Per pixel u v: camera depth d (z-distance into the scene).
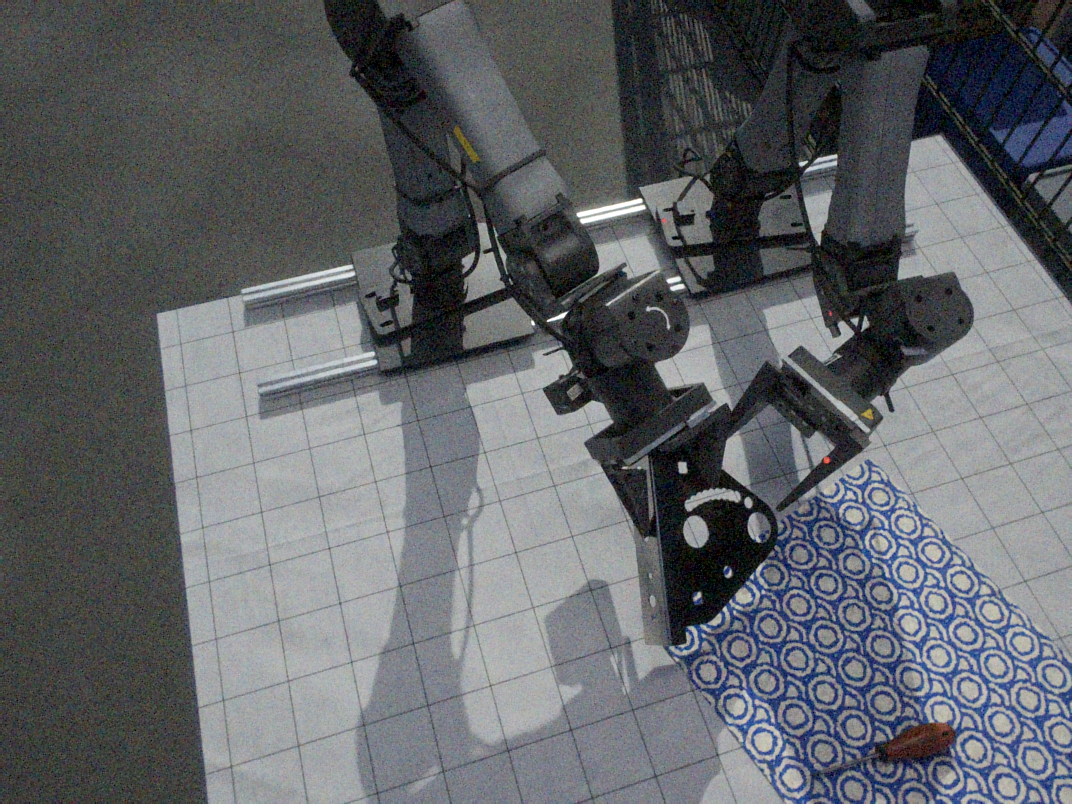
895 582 0.868
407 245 0.894
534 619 0.848
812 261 0.814
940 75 1.890
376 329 0.981
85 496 1.704
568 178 2.155
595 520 0.902
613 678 0.820
